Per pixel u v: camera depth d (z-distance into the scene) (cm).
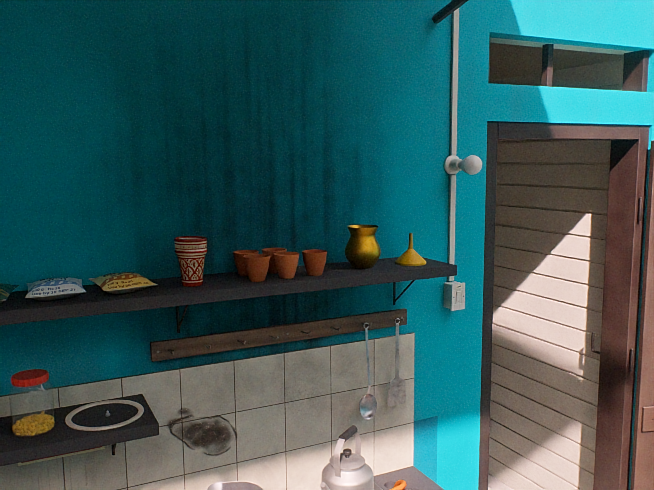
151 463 168.3
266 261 157.0
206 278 162.6
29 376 140.1
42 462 156.0
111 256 158.3
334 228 185.4
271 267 167.9
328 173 182.3
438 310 205.8
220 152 167.6
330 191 183.4
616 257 252.8
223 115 166.8
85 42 150.0
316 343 187.0
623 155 246.7
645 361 248.2
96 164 154.2
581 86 274.2
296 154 177.3
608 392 260.7
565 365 293.1
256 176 172.8
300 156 177.9
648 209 241.1
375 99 186.4
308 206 180.8
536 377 310.3
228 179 169.4
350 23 180.0
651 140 241.6
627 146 244.8
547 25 212.2
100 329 159.2
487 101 204.8
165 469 170.2
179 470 172.0
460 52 197.9
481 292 213.0
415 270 173.2
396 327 193.6
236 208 171.3
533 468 316.5
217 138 166.8
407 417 204.3
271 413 182.4
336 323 186.6
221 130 167.0
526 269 311.5
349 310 190.9
